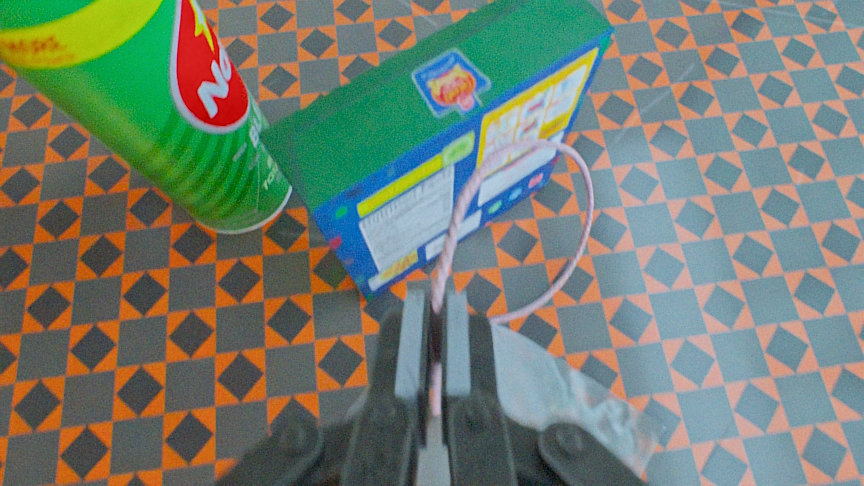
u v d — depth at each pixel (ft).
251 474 0.318
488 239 0.966
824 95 1.072
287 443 0.330
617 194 0.996
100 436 0.851
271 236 0.970
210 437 0.850
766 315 0.915
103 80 0.543
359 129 0.557
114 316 0.919
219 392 0.874
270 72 1.096
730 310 0.918
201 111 0.664
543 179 0.959
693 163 1.018
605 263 0.949
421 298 0.458
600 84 1.082
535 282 0.937
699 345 0.898
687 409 0.862
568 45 0.595
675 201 0.991
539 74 0.583
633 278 0.939
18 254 0.959
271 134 0.557
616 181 1.006
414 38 1.125
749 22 1.137
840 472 0.827
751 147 1.030
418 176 0.607
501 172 0.779
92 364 0.890
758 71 1.092
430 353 0.464
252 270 0.947
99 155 1.030
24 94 1.080
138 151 0.673
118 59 0.531
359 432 0.342
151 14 0.530
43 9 0.451
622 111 1.060
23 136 1.046
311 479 0.332
